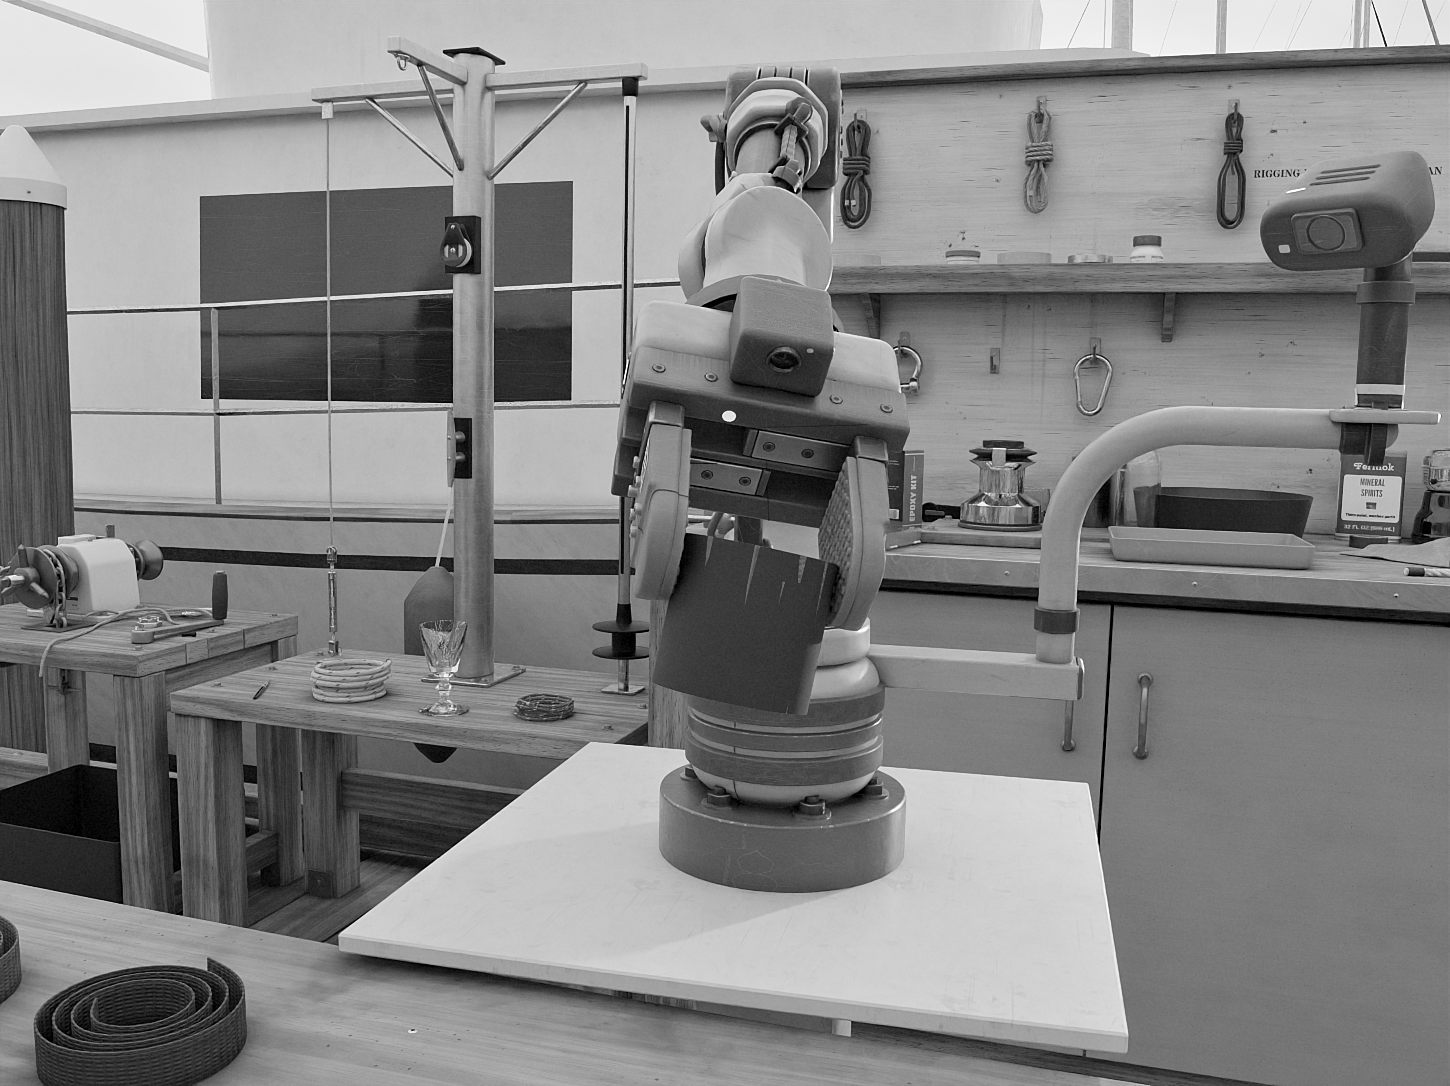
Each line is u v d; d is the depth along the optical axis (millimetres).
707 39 4361
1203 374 2351
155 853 2454
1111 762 1858
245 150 4670
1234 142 2246
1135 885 1865
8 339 3403
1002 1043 1953
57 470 3520
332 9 4650
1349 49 2183
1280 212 740
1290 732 1776
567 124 4309
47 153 4931
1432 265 2072
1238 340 2326
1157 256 2244
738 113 611
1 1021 666
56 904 824
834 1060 652
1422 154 2198
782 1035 678
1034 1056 2000
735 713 841
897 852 873
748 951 737
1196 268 2188
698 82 4068
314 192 4589
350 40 4653
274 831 2844
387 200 4508
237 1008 640
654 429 407
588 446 4378
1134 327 2380
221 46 4818
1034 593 1888
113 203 4842
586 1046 662
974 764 1922
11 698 3512
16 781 3355
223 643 2618
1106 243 2380
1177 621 1809
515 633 4004
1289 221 739
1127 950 1878
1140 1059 1888
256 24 4727
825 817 839
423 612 3694
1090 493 856
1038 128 2397
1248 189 2293
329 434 2628
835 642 846
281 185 4627
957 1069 645
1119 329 2389
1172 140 2325
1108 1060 1963
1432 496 2142
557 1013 697
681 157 4197
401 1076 627
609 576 3806
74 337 4953
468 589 2511
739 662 376
